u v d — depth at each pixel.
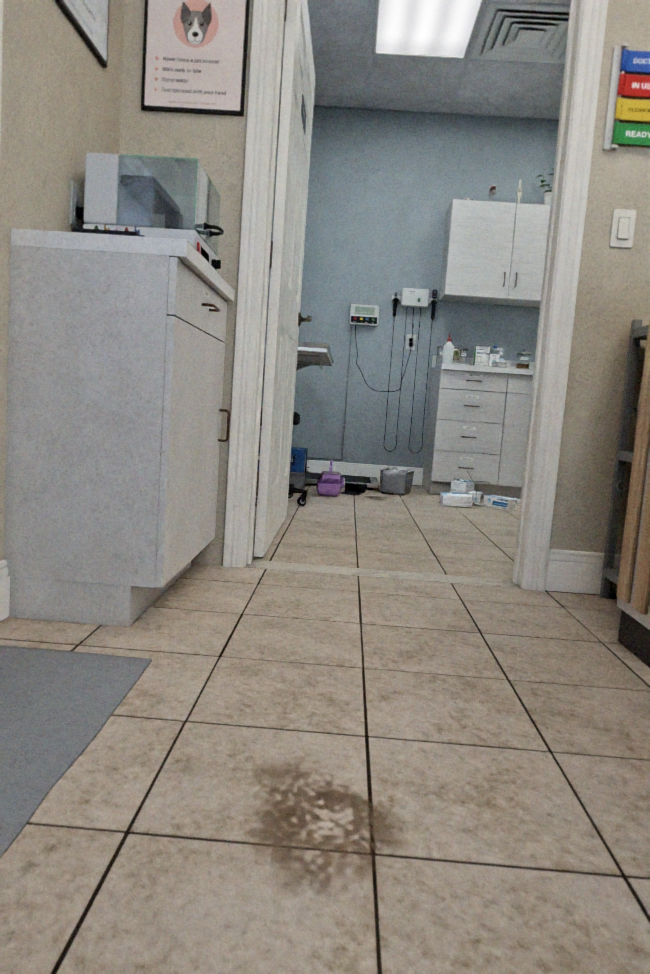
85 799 0.927
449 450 4.752
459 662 1.547
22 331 1.562
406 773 1.052
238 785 0.987
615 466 2.189
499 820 0.946
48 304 1.553
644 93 2.078
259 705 1.254
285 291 2.519
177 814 0.908
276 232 2.311
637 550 1.683
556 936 0.739
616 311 2.170
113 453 1.584
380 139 5.103
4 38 1.456
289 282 2.717
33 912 0.721
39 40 1.608
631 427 2.207
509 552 2.888
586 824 0.951
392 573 2.360
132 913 0.729
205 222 1.911
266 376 2.363
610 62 2.093
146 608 1.765
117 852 0.827
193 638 1.581
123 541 1.605
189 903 0.749
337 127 5.105
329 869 0.821
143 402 1.569
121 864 0.804
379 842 0.879
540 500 2.234
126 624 1.627
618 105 2.079
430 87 4.677
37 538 1.612
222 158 2.165
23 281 1.549
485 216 4.846
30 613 1.633
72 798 0.928
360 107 5.063
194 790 0.967
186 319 1.657
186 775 1.004
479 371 4.671
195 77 2.129
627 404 2.151
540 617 1.951
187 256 1.543
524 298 4.896
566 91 2.152
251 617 1.766
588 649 1.700
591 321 2.176
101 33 1.934
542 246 4.854
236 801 0.947
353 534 3.053
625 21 2.079
